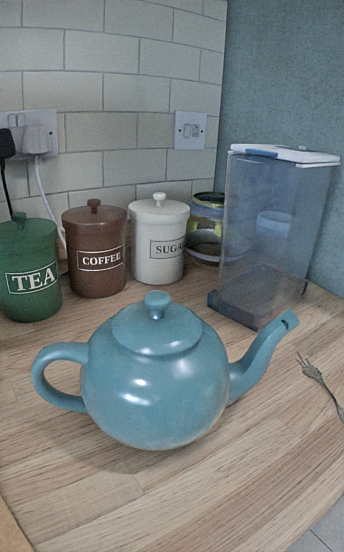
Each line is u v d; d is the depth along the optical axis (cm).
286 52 52.4
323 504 24.0
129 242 72.4
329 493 24.9
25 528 21.3
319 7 43.5
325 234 57.3
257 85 60.6
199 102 67.4
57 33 46.2
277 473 27.1
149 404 23.3
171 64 59.8
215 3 57.6
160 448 25.3
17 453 27.5
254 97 62.2
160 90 61.4
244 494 25.4
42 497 24.0
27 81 47.6
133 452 29.0
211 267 64.4
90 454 28.4
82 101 54.4
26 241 40.0
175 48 58.5
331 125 50.1
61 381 36.5
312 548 87.5
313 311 52.4
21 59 45.3
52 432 30.2
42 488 24.8
